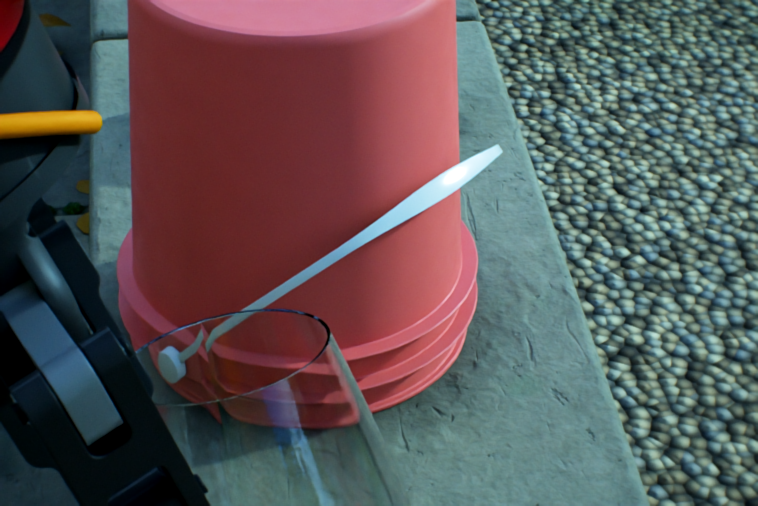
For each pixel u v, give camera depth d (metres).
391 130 0.903
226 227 0.918
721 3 2.348
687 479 1.643
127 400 0.426
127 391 0.425
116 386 0.422
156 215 0.945
